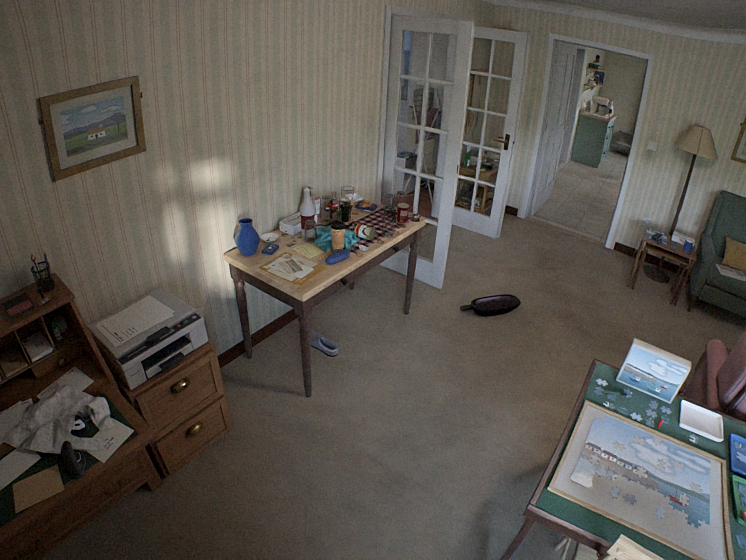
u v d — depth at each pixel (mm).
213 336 2529
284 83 2283
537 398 2520
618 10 3036
